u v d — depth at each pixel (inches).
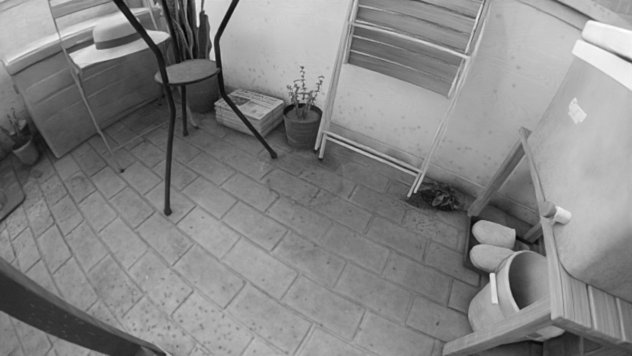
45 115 28.47
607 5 14.93
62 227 24.48
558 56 20.81
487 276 26.96
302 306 23.56
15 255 19.37
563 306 9.50
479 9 20.70
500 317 18.02
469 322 22.97
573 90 15.20
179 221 29.02
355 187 36.96
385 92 35.73
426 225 32.85
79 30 28.77
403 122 37.16
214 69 26.89
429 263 28.44
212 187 33.75
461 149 34.67
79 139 36.56
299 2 33.16
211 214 30.52
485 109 29.52
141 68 43.96
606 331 7.98
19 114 32.59
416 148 38.62
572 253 10.75
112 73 38.25
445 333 22.11
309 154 41.34
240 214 31.01
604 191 9.54
